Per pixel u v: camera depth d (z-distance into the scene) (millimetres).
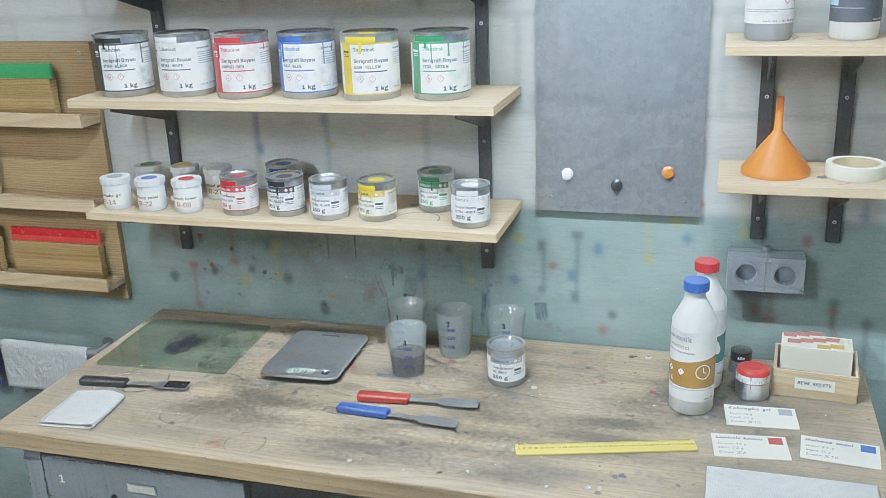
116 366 2010
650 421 1706
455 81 1738
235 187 1903
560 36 1831
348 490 1584
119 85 1913
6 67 2174
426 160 2009
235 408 1811
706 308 1668
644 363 1930
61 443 1736
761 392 1753
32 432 1753
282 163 2018
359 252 2126
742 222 1862
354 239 2119
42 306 2440
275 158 2110
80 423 1758
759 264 1827
